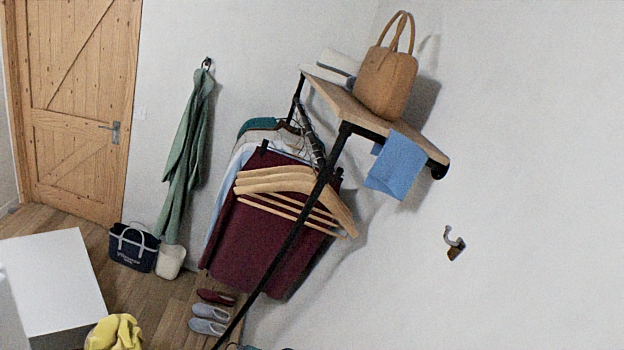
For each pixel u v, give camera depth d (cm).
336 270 90.1
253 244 117.4
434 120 47.9
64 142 242.2
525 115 20.9
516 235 21.7
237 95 148.3
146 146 197.1
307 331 95.5
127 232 241.9
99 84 196.3
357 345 60.6
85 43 180.7
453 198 38.7
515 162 23.1
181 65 153.8
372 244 70.4
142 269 234.3
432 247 43.0
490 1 25.2
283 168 83.5
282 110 139.8
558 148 15.4
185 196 196.7
